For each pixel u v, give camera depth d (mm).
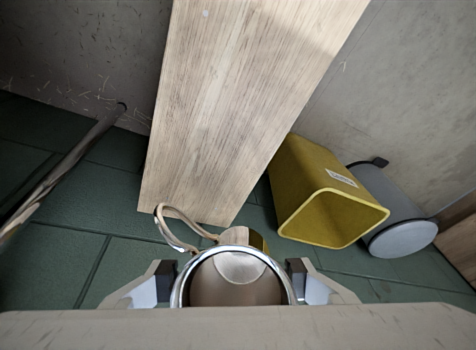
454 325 74
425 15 714
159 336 69
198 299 132
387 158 1120
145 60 732
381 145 1060
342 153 1073
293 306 83
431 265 1187
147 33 682
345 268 847
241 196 566
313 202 1028
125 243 543
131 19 656
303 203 655
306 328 72
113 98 805
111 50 704
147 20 661
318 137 998
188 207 577
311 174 693
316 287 110
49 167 608
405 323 75
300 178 729
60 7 624
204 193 547
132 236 565
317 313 79
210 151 464
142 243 562
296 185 736
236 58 349
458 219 1369
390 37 748
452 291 1077
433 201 1403
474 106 959
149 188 520
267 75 371
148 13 650
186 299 117
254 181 534
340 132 990
